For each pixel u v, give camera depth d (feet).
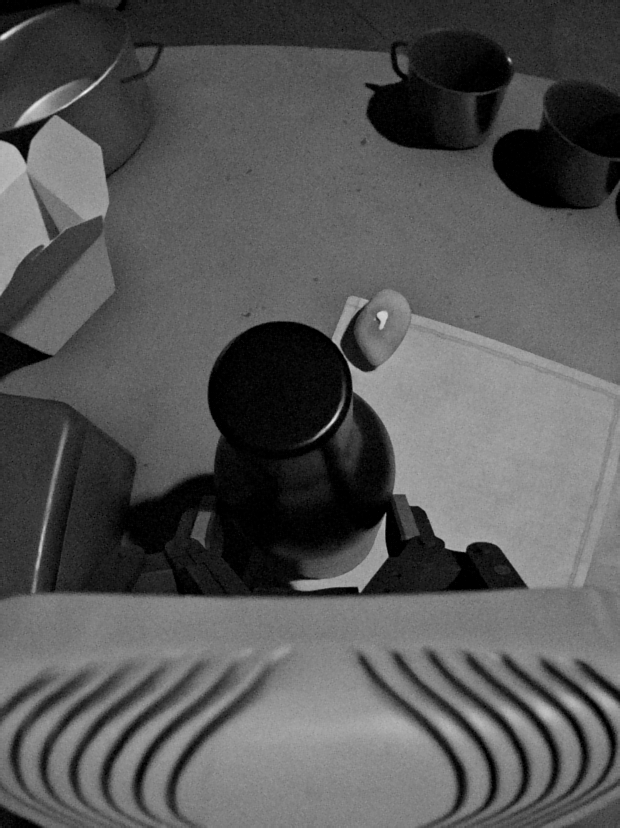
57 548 1.042
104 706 0.177
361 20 5.149
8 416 1.078
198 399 1.462
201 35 5.247
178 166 1.674
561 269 1.488
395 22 5.114
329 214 1.582
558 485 1.332
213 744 0.173
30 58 1.642
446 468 1.366
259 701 0.180
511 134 1.628
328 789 0.176
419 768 0.173
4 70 1.601
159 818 0.186
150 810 0.184
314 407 0.498
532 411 1.386
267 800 0.178
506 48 4.934
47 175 1.336
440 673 0.190
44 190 1.384
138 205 1.645
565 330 1.439
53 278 1.278
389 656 0.196
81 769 0.175
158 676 0.189
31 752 0.174
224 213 1.609
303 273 1.536
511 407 1.393
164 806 0.182
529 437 1.369
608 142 1.485
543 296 1.470
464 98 1.390
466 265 1.509
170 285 1.558
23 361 1.534
